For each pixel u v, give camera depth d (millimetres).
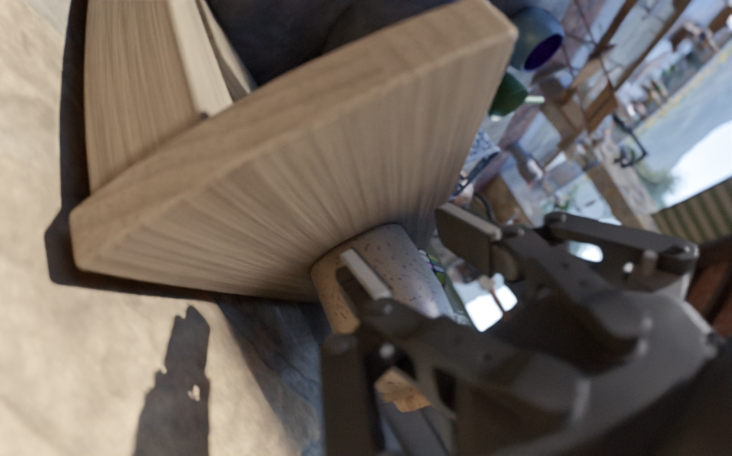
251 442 147
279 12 281
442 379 91
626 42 3137
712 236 2214
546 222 120
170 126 105
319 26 319
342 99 89
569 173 6485
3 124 84
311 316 411
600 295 76
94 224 87
